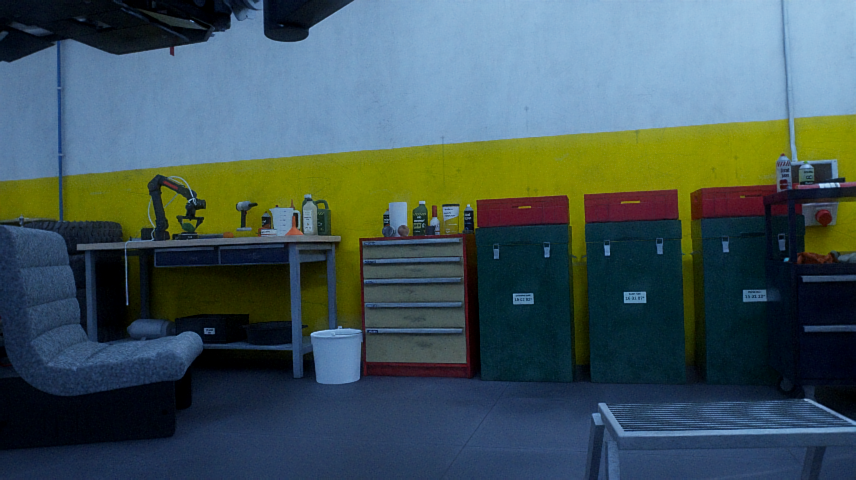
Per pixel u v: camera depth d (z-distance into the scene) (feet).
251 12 5.545
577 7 13.384
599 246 11.509
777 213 10.796
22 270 8.501
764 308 10.753
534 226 11.817
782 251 10.683
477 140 13.958
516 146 13.726
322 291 14.946
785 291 9.202
